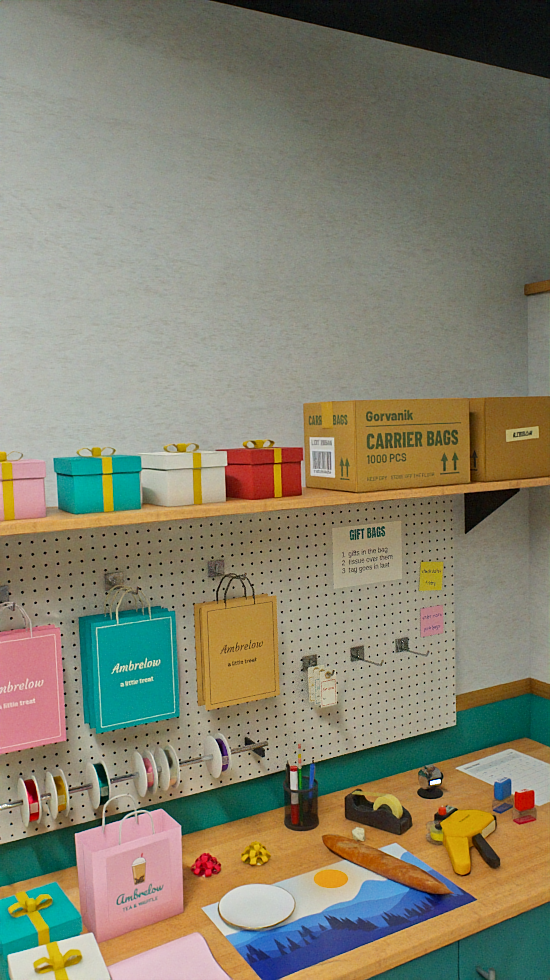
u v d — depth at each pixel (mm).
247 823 1989
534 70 2360
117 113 1794
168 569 1866
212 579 1920
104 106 1780
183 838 1927
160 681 1745
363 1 2075
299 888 1704
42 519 1516
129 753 1846
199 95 1882
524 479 2050
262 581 1983
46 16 1711
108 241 1801
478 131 2275
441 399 1924
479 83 2267
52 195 1738
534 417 2070
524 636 2465
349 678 2120
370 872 1755
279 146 1986
